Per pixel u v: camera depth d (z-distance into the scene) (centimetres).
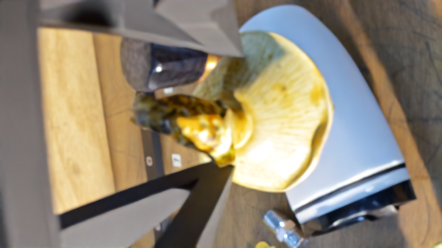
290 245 28.5
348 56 16.7
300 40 16.5
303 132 10.3
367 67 18.5
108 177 66.1
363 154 15.5
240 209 36.4
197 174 11.2
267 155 10.9
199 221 8.7
